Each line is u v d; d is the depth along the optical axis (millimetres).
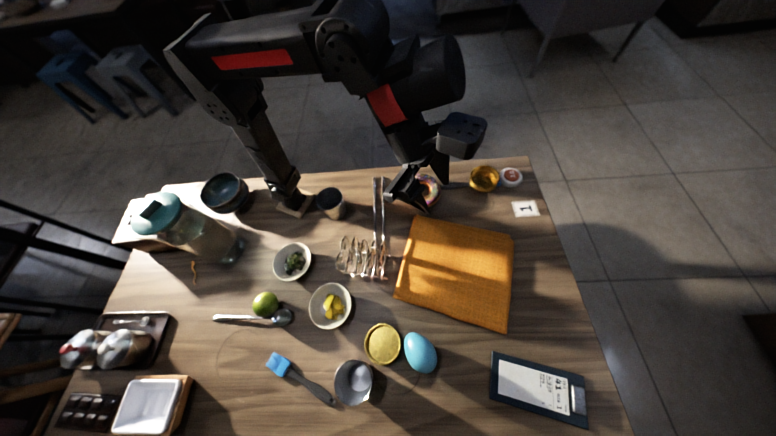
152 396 513
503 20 2336
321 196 658
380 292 584
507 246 590
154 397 512
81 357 529
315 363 529
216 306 611
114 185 1862
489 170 693
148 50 1859
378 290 587
